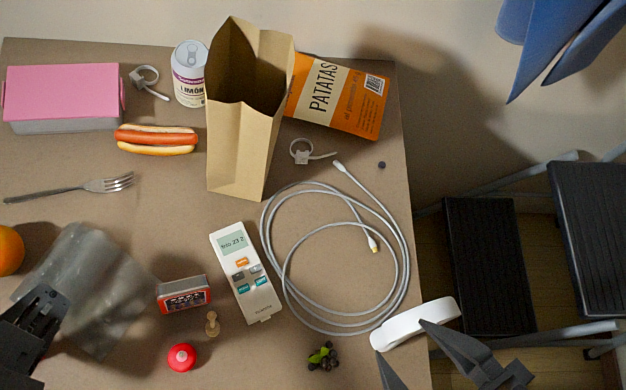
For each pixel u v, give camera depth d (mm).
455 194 1706
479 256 1519
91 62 1003
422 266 1740
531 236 1833
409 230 957
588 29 799
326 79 1000
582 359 1692
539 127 1354
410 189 1662
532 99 1241
